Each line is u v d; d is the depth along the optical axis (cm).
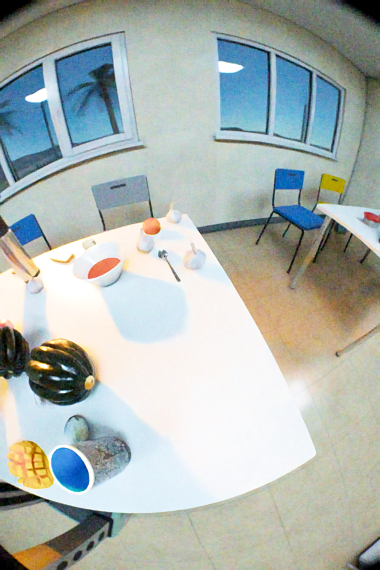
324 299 116.3
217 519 34.4
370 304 106.9
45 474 11.2
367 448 38.7
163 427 20.7
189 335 30.7
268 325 107.3
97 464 10.0
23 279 41.8
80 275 36.6
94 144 87.4
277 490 41.8
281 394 22.3
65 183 101.1
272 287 128.2
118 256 42.3
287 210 123.5
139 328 32.1
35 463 11.6
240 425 20.1
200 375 25.8
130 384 25.2
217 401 22.9
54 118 58.8
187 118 89.9
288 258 150.3
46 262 50.7
